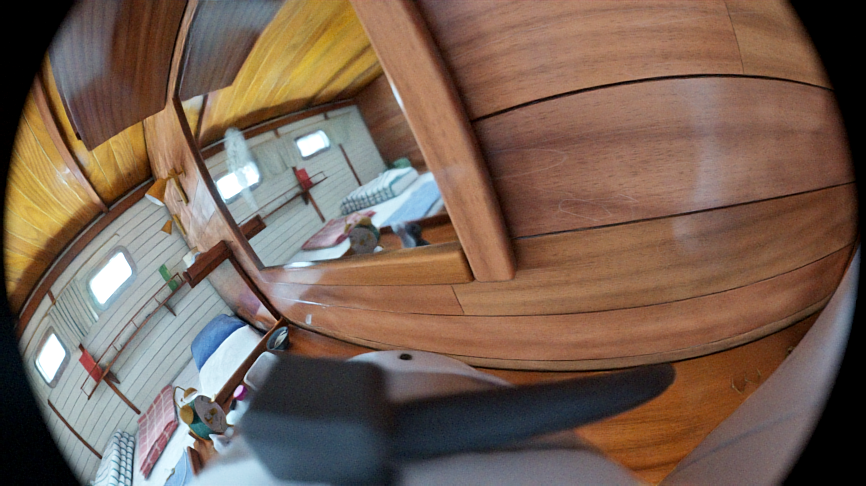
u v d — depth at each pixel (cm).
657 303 14.7
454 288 23.0
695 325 13.4
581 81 9.8
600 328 18.6
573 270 16.6
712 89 5.5
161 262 98.0
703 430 7.9
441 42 11.4
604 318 17.8
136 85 16.4
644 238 12.7
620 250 14.0
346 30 11.5
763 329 8.0
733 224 8.2
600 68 8.9
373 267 22.5
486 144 14.2
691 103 6.9
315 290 37.3
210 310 126.5
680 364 15.4
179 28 15.6
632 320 16.6
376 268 22.4
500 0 8.7
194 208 53.2
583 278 16.6
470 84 12.4
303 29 12.1
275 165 21.8
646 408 14.5
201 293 122.7
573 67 9.5
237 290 69.7
